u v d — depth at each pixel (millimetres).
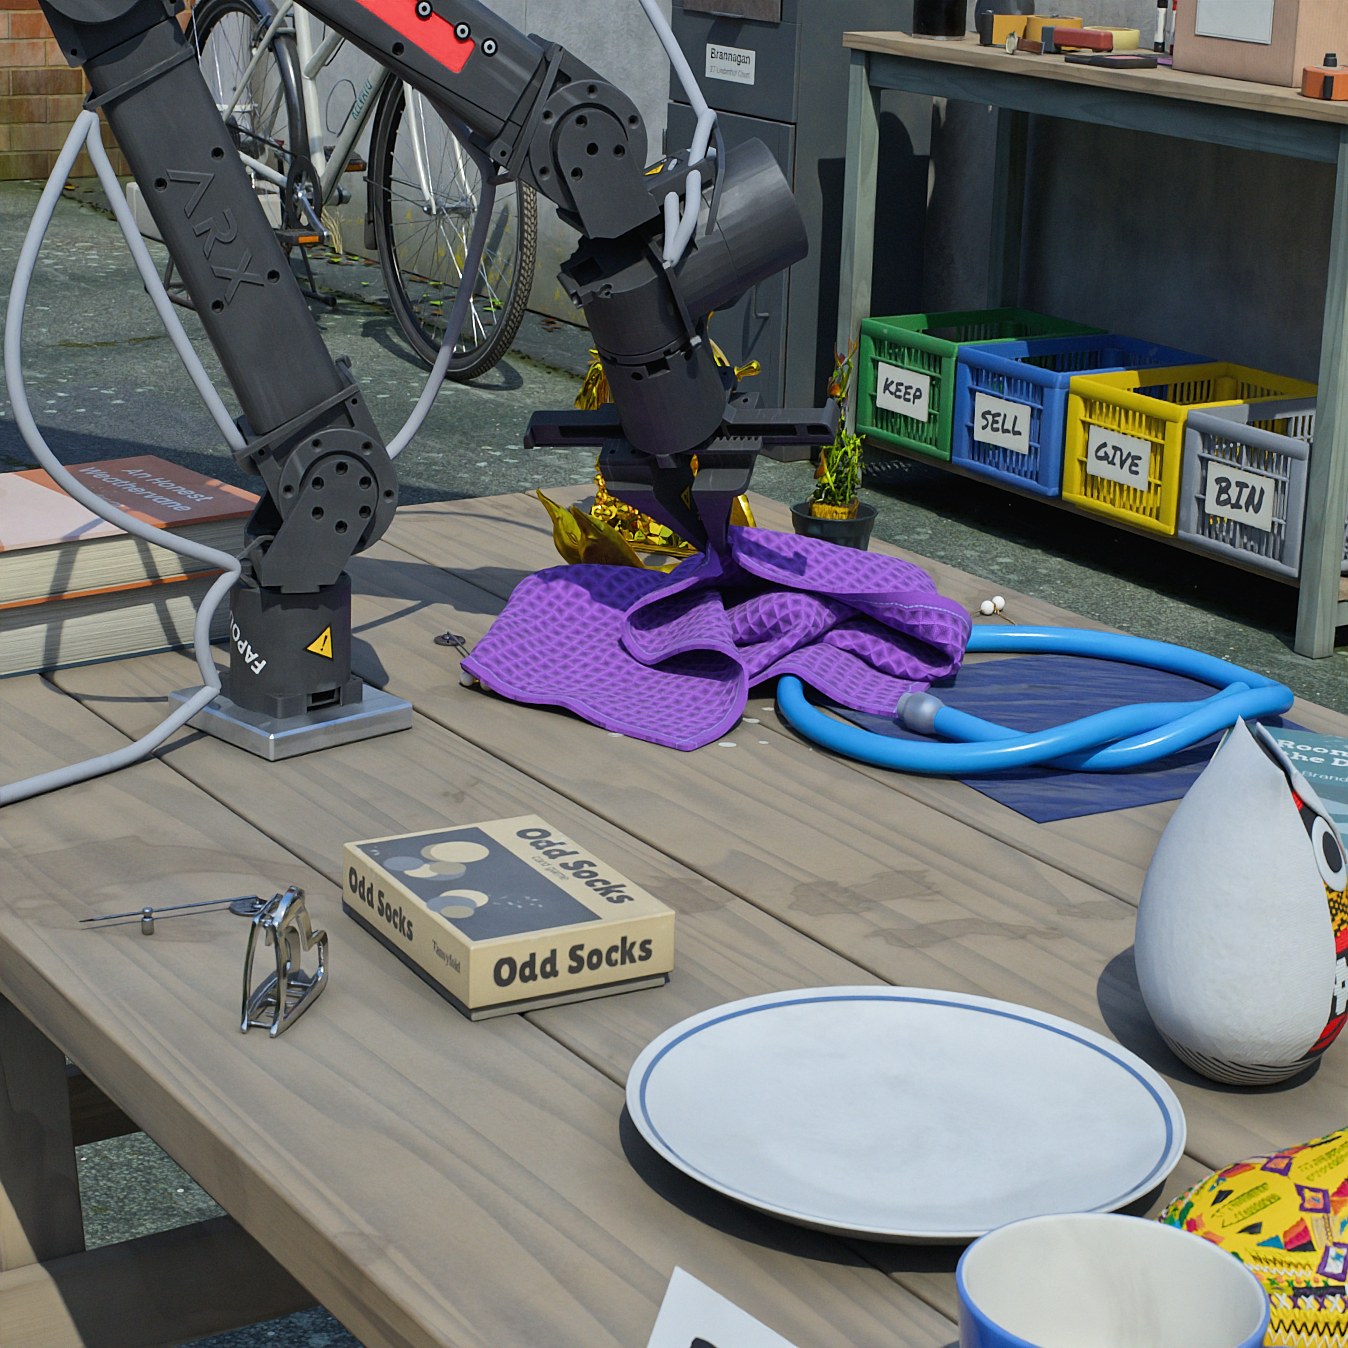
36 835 1291
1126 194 5443
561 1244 946
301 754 1415
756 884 1270
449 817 1338
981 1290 819
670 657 1560
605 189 1397
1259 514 4608
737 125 5712
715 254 1424
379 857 1192
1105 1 5433
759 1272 933
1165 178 5350
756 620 1562
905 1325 904
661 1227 960
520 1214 965
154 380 6286
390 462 1411
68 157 1329
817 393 5746
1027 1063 1071
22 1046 1408
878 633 1575
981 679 1583
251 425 1400
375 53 1368
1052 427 5011
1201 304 5307
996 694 1558
